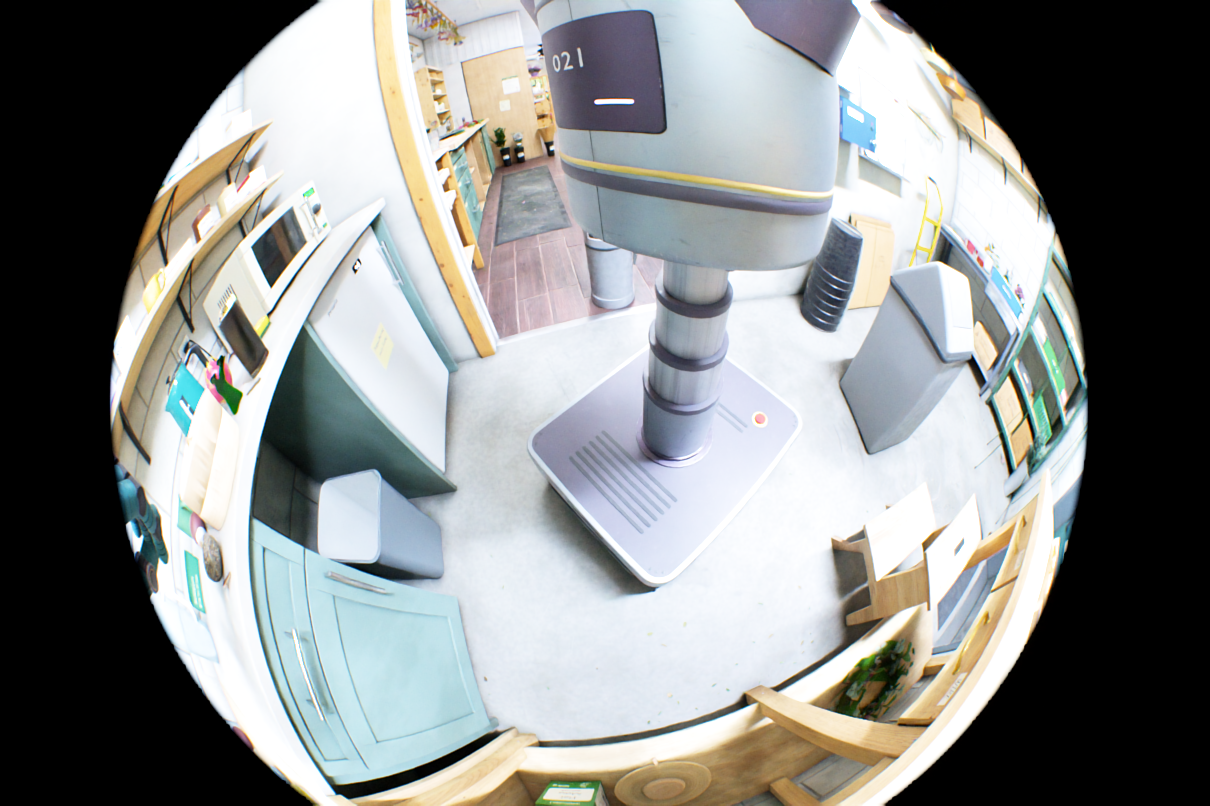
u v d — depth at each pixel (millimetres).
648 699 691
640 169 230
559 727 638
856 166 851
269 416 582
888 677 336
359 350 731
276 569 237
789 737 382
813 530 925
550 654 811
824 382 1247
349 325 685
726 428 876
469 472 1191
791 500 1002
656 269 1751
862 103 466
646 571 698
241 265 289
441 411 1267
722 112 157
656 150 209
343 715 155
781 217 232
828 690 459
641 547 731
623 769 430
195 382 203
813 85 104
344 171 601
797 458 1083
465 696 578
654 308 1568
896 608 441
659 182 234
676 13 74
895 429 854
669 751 464
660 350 581
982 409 931
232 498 185
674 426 708
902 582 455
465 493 1145
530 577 964
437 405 1238
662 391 656
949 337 481
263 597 169
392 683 361
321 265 503
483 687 729
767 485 1047
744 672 693
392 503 789
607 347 1457
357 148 555
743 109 149
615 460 861
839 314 1298
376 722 220
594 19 98
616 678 749
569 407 964
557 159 3447
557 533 1043
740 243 261
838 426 1124
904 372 754
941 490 820
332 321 602
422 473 1003
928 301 547
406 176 736
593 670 772
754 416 883
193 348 187
